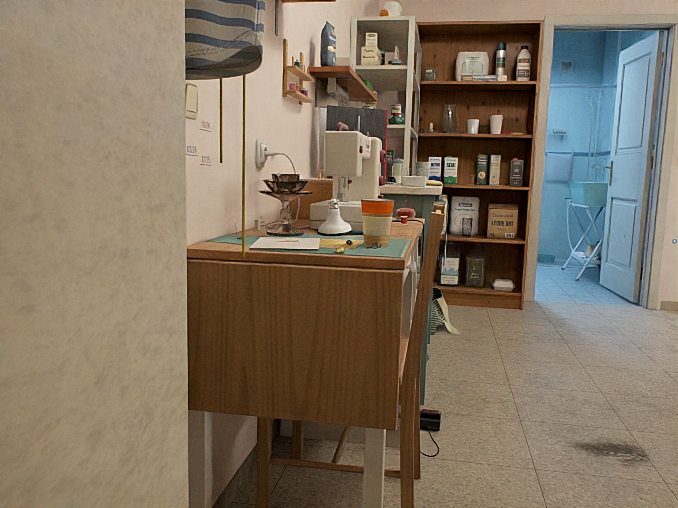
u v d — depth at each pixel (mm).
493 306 4331
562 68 6798
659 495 1817
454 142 4509
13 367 130
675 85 4198
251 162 1742
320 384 1237
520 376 2863
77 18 146
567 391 2680
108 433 170
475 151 4491
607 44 6616
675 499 1797
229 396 1276
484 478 1890
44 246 138
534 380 2813
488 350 3274
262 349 1249
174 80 199
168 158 198
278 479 1849
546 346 3383
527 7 4308
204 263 1246
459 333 3606
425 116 4520
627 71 4920
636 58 4736
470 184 4346
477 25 4126
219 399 1281
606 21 4220
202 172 1395
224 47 590
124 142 170
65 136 144
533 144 4120
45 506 143
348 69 2331
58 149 141
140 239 182
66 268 147
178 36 200
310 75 2420
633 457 2061
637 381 2839
